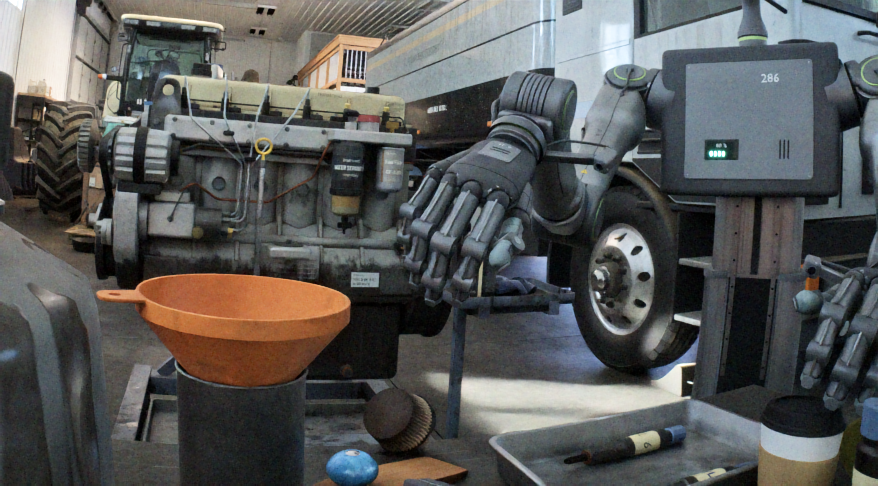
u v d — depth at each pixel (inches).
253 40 942.50
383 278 74.58
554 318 188.38
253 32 888.88
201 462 13.37
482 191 22.73
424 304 75.43
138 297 13.56
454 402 69.90
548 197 33.20
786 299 46.71
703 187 45.66
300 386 14.81
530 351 150.44
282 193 73.50
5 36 402.91
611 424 22.21
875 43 101.11
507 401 113.78
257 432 13.61
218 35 460.60
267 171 74.60
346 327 73.38
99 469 3.76
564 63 164.12
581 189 34.58
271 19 812.55
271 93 77.30
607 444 20.71
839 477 17.53
